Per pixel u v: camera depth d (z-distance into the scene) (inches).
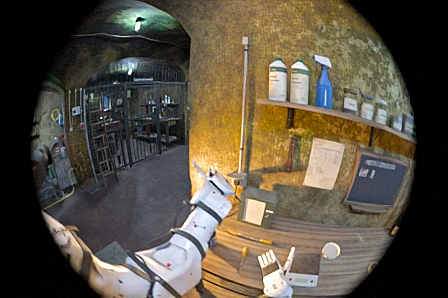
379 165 22.34
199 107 42.03
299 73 23.48
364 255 17.15
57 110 98.63
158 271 8.36
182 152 181.72
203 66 37.95
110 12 34.57
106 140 100.48
